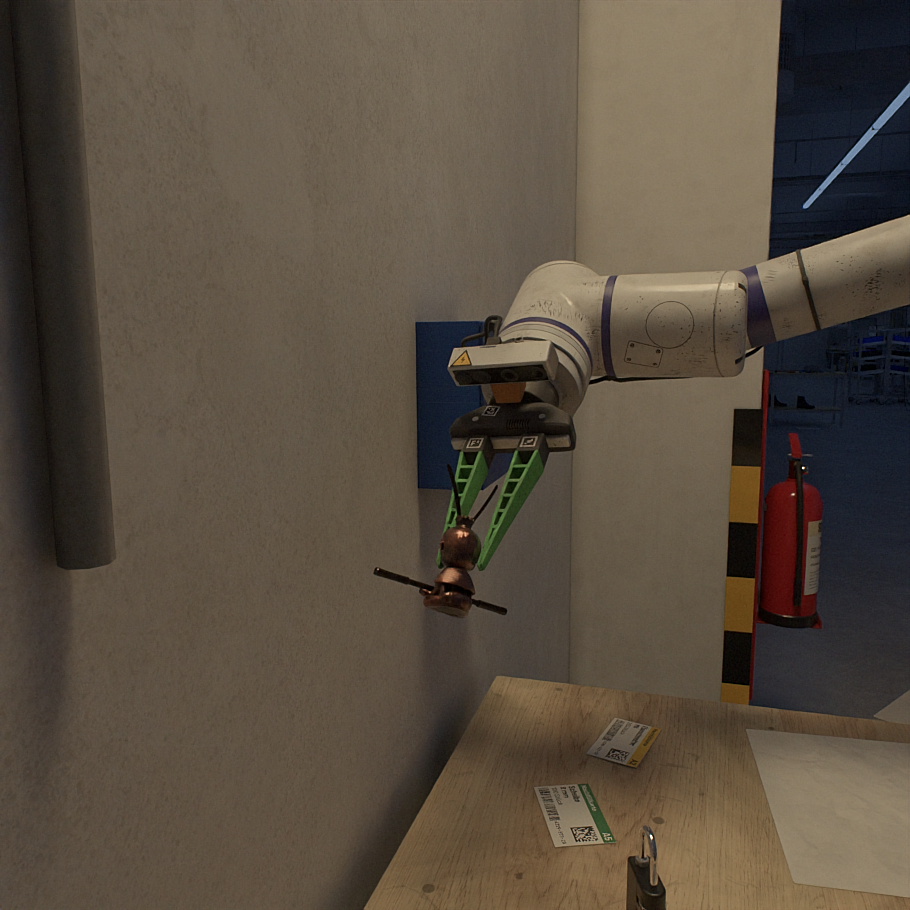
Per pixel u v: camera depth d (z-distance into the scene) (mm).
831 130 11880
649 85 1827
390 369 759
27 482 344
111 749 402
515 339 698
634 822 778
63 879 373
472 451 656
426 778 915
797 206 18822
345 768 688
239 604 513
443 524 945
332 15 613
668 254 1868
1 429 330
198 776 476
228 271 488
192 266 452
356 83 660
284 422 562
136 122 403
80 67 365
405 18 764
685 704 1027
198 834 478
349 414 670
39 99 321
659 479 1950
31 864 354
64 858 373
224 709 501
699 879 696
